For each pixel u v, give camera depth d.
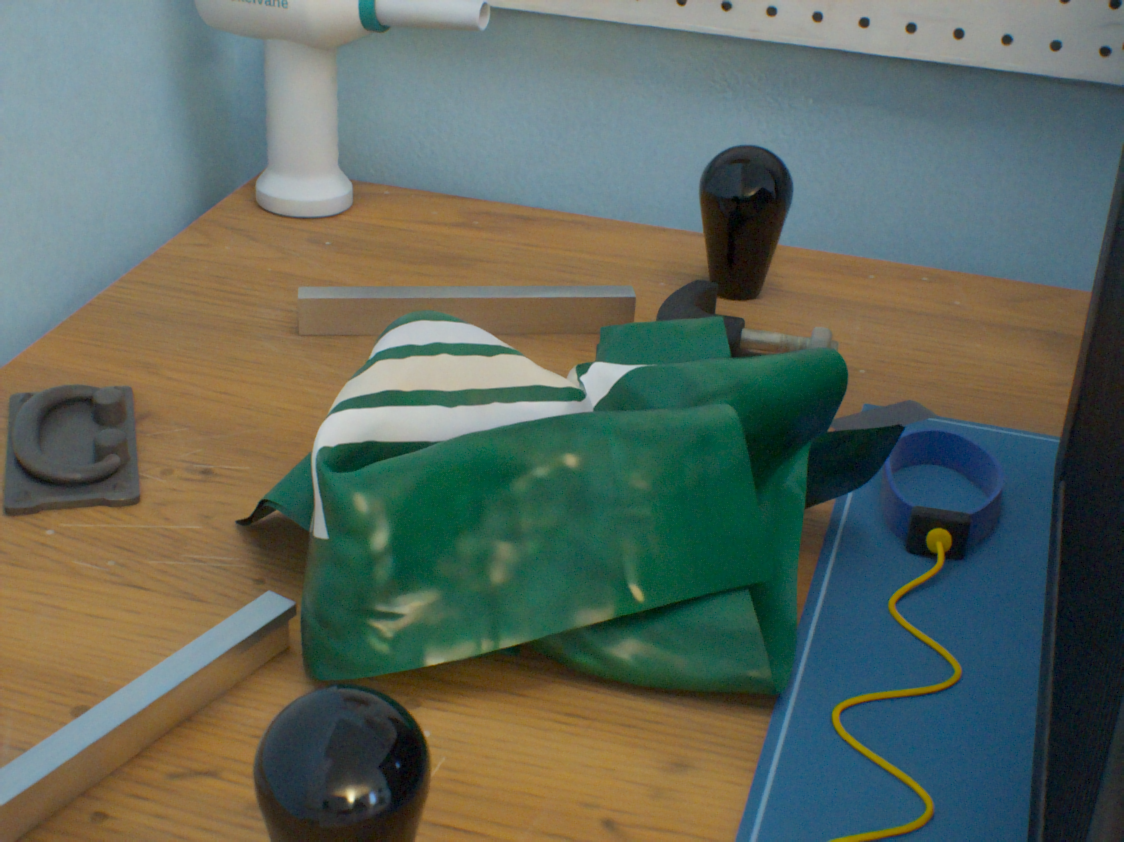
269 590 0.660
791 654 0.618
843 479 0.681
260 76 1.070
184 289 0.898
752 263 0.902
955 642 0.647
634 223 1.008
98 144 0.928
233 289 0.901
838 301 0.923
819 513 0.728
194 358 0.829
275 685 0.608
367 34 0.944
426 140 1.058
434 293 0.857
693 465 0.614
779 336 0.847
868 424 0.796
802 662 0.631
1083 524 0.577
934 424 0.800
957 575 0.687
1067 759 0.488
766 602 0.629
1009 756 0.589
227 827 0.543
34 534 0.686
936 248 0.996
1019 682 0.626
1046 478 0.760
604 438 0.611
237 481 0.730
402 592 0.589
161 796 0.554
